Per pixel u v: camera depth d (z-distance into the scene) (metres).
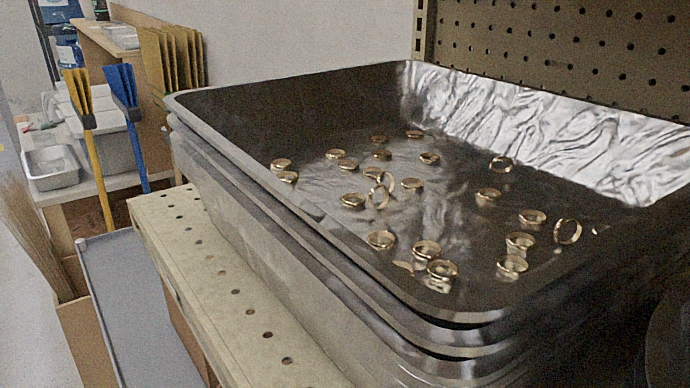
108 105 1.881
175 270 0.353
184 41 1.424
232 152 0.261
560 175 0.369
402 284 0.156
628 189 0.330
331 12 0.859
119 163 1.754
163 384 0.897
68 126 1.673
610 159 0.338
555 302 0.170
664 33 0.380
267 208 0.235
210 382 0.852
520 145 0.396
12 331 2.213
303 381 0.260
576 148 0.357
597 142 0.344
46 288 2.500
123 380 0.905
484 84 0.420
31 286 2.516
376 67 0.478
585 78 0.443
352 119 0.473
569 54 0.450
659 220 0.198
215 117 0.394
